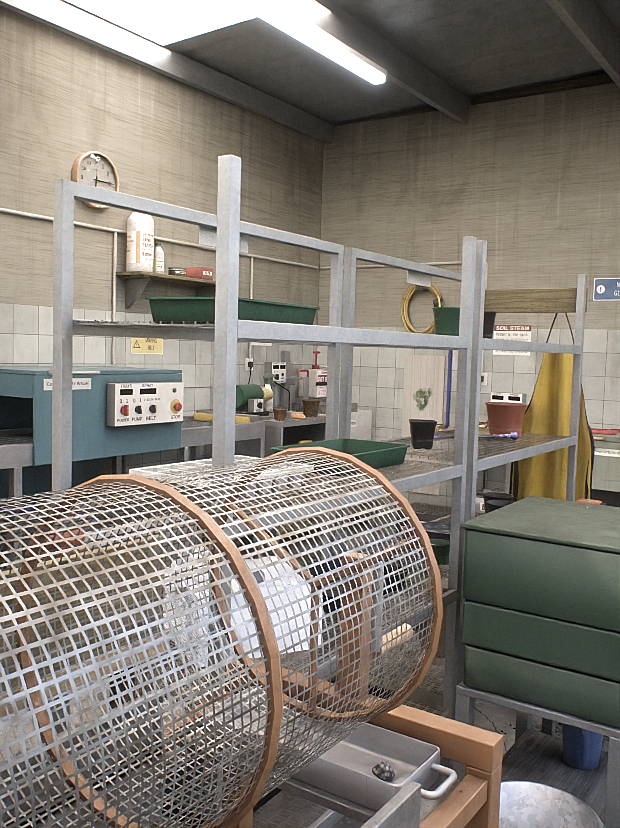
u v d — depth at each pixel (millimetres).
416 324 5796
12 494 3395
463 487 2345
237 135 5339
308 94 5502
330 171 6151
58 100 4153
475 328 2372
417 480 2090
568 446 3390
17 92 3952
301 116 5774
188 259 5030
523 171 5305
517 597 2055
